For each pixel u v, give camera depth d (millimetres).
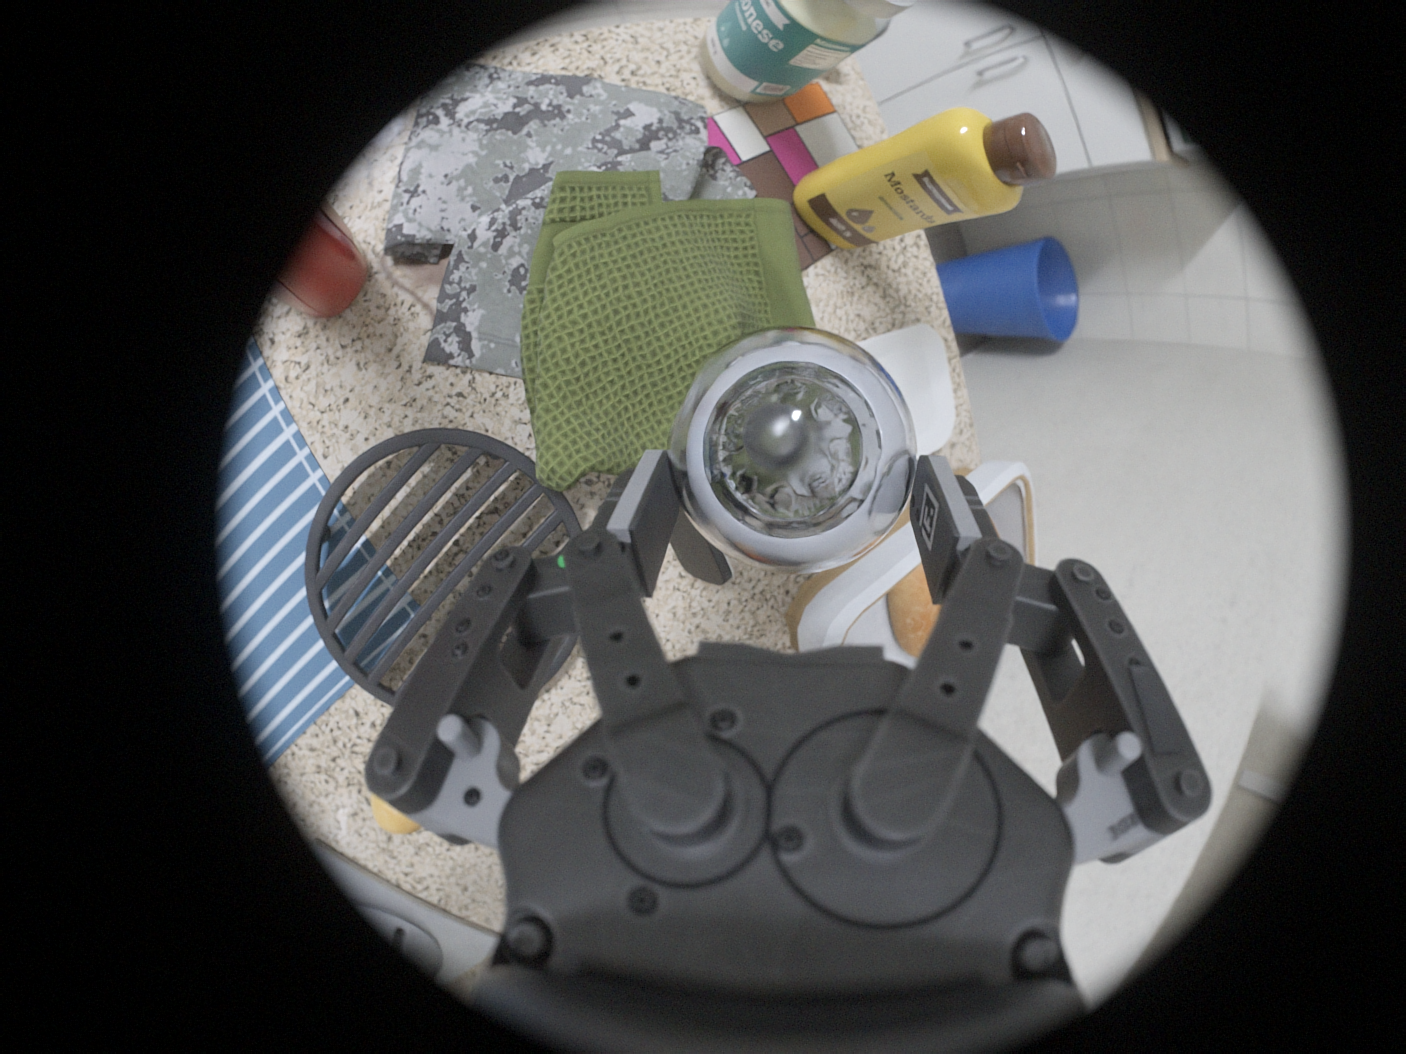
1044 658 94
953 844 50
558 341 219
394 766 51
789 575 387
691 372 272
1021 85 669
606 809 54
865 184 247
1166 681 403
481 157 178
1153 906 237
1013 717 464
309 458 174
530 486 245
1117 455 769
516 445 248
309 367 163
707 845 50
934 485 113
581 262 217
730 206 270
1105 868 288
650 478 115
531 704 89
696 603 344
